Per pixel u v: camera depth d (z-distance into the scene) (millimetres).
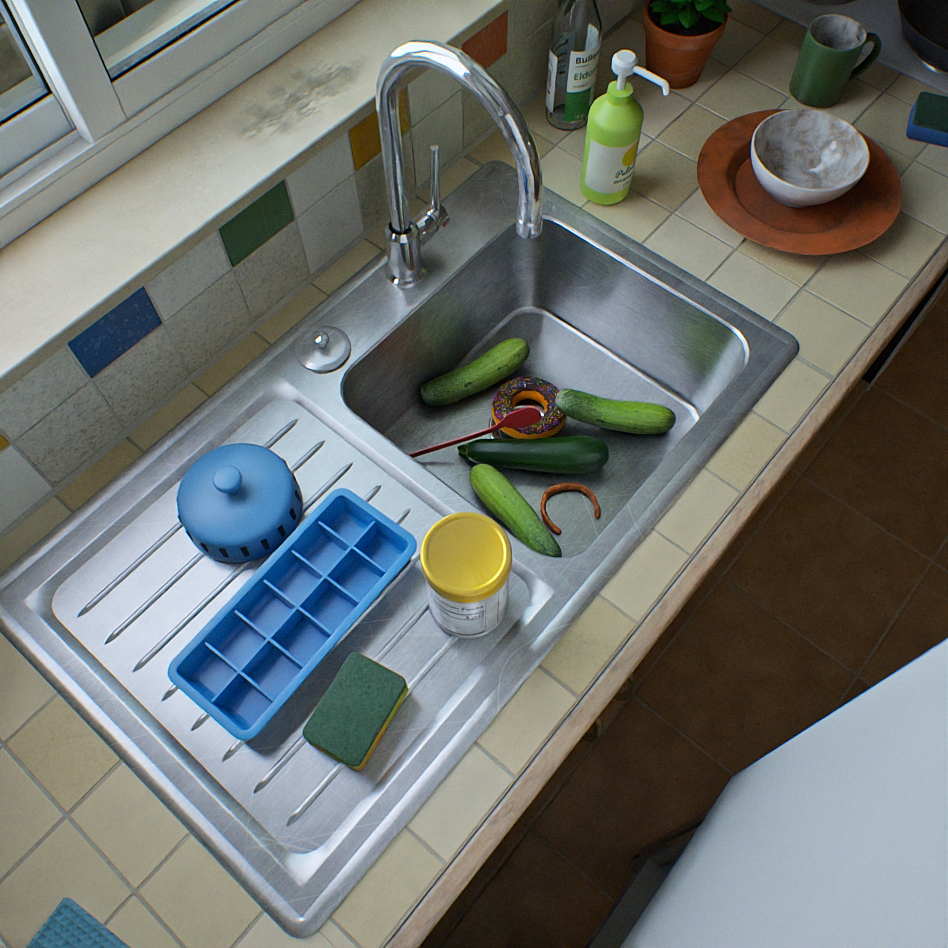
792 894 490
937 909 315
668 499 962
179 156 951
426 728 853
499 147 1226
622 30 1346
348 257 1133
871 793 480
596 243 1140
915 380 2132
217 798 819
